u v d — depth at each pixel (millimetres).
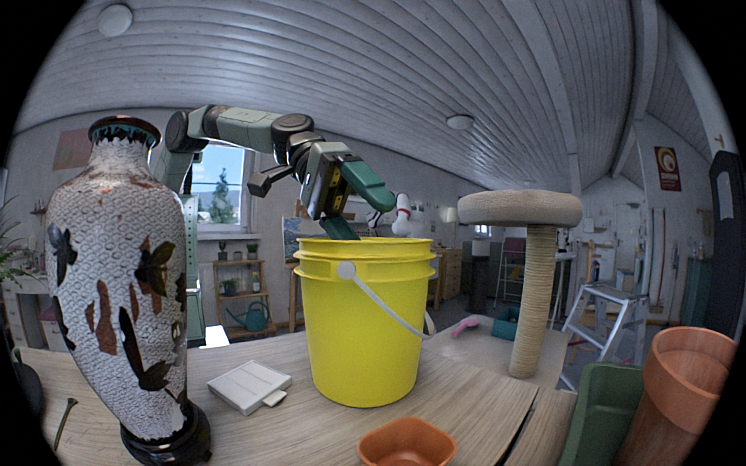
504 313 872
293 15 814
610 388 144
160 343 104
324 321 239
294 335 447
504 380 274
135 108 1142
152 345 96
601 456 78
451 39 1016
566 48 830
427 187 3894
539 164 3129
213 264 1737
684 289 949
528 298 499
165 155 390
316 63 1316
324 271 232
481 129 2306
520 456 134
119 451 60
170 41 659
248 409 203
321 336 244
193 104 1498
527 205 418
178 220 130
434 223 4062
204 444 122
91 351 55
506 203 446
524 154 2838
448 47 1100
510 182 4631
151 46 600
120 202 76
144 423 80
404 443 170
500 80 1344
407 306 242
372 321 229
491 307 3094
